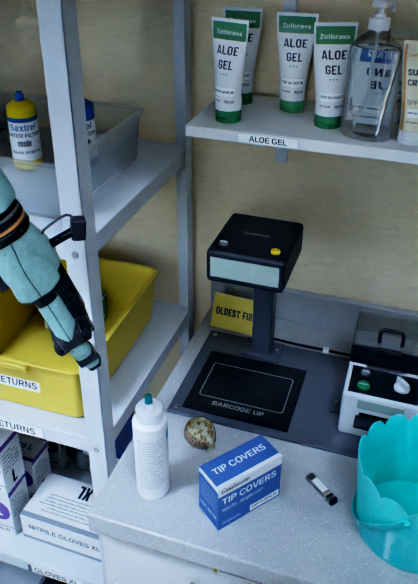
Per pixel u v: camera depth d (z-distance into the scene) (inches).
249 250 41.44
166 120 51.97
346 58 39.82
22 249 29.14
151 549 39.89
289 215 52.36
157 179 45.38
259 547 36.85
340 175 49.46
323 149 39.62
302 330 54.97
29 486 57.78
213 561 36.92
